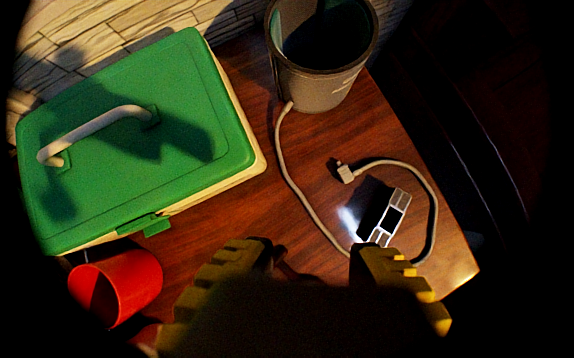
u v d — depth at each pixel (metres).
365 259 0.091
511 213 0.537
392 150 0.340
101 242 0.268
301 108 0.349
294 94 0.307
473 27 0.457
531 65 0.713
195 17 0.331
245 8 0.360
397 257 0.090
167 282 0.306
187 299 0.063
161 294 0.301
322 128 0.354
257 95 0.374
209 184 0.226
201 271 0.079
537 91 0.684
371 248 0.098
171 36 0.257
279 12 0.282
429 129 0.761
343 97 0.351
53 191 0.218
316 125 0.356
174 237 0.322
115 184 0.217
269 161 0.345
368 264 0.087
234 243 0.101
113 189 0.216
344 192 0.328
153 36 0.325
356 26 0.282
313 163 0.341
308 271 0.303
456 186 0.750
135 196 0.213
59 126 0.237
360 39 0.279
